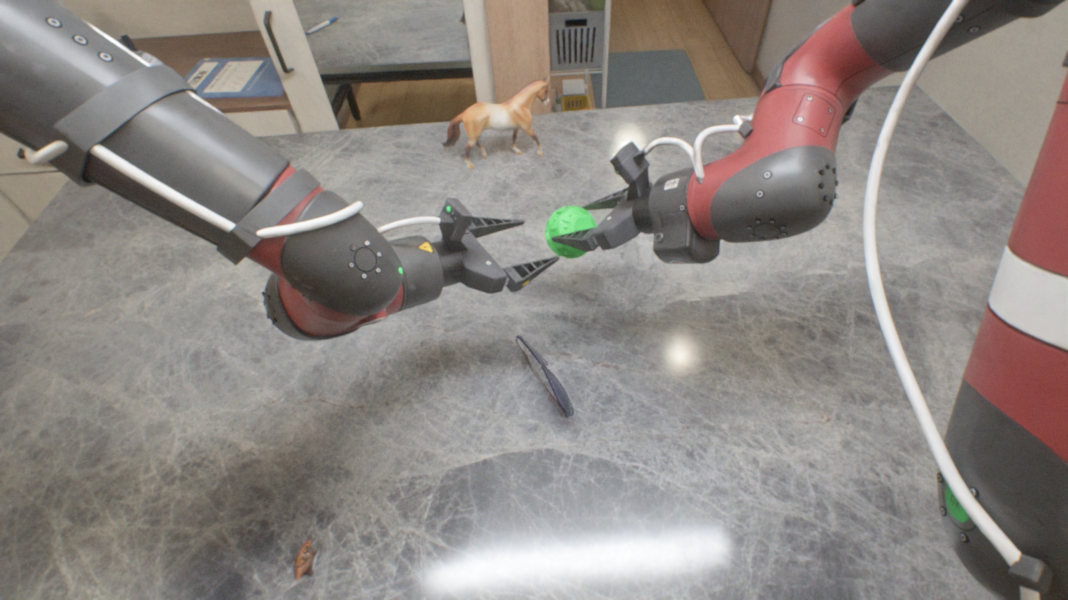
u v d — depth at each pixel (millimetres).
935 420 716
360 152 1189
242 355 841
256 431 754
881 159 370
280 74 1313
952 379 755
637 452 707
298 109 1383
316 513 675
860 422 720
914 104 1208
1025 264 255
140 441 752
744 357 795
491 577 618
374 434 742
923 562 607
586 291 893
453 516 664
